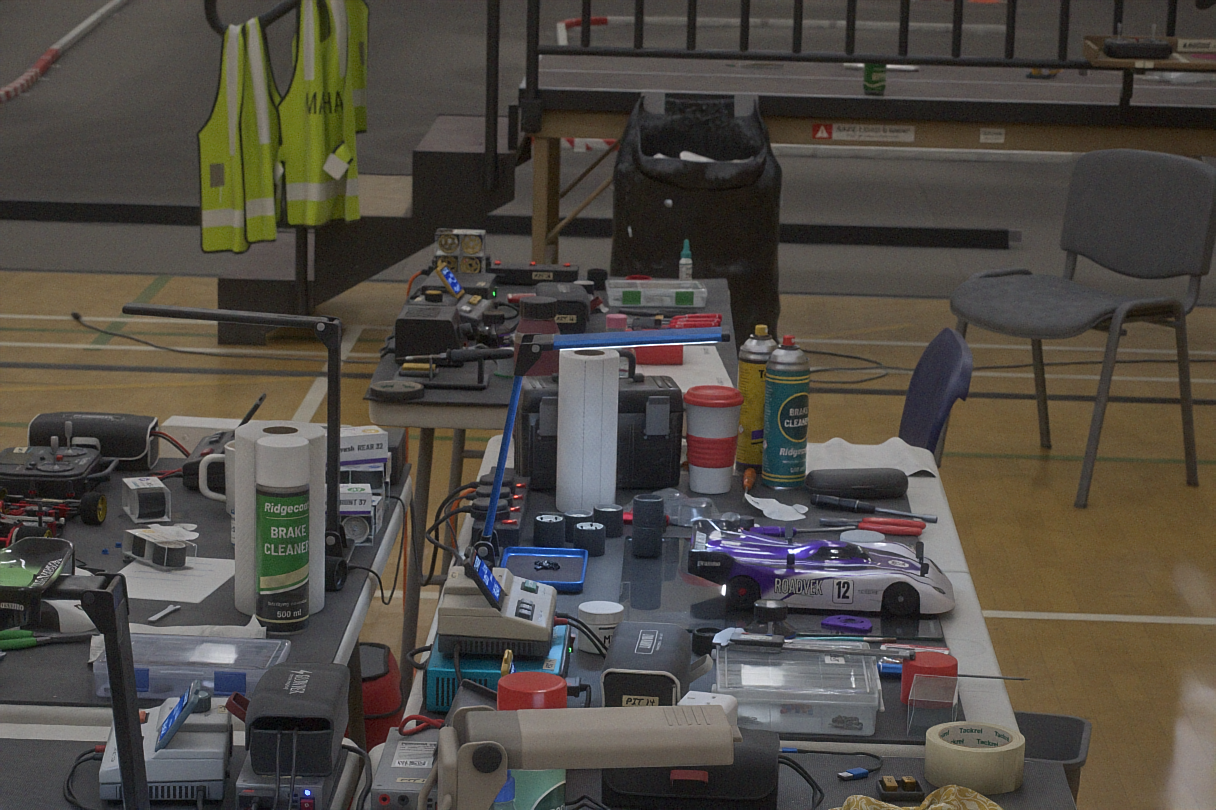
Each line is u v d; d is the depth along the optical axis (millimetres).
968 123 9236
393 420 5194
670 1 21788
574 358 4398
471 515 4273
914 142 9253
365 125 9295
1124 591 6935
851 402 8832
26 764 3330
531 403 4542
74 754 3365
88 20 18862
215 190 9290
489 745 2565
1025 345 9729
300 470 3786
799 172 13421
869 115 9211
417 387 5226
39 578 2766
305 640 3804
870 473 4578
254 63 9174
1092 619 6703
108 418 4659
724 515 4371
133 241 11217
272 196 9234
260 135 9208
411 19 19968
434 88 16196
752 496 4579
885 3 22060
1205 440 8462
